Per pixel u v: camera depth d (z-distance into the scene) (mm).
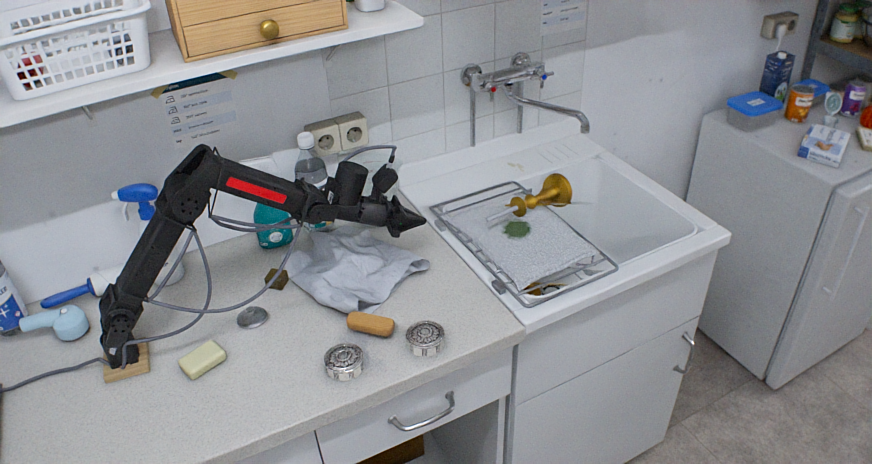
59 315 1272
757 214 2062
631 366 1665
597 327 1490
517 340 1306
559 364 1492
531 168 1789
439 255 1493
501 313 1334
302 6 1135
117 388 1193
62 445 1086
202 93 1362
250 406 1156
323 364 1235
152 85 1057
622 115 2017
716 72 2132
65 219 1350
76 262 1411
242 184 1169
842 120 2101
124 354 1191
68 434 1105
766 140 1994
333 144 1534
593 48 1822
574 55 1802
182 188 1107
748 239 2129
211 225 1534
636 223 1756
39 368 1235
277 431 1113
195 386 1196
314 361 1242
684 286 1590
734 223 2164
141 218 1347
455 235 1542
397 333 1297
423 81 1615
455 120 1722
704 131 2161
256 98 1429
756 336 2220
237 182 1162
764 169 1983
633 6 1812
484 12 1595
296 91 1467
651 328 1615
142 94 1302
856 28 2248
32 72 1027
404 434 1330
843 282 2026
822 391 2247
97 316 1357
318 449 1227
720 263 2280
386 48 1520
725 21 2027
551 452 1697
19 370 1231
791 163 1885
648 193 1682
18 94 998
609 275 1418
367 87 1549
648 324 1597
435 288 1402
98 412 1146
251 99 1424
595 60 1848
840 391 2242
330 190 1304
